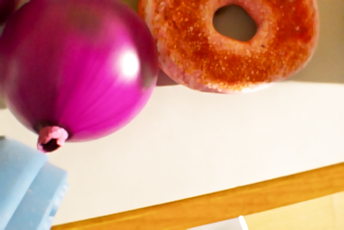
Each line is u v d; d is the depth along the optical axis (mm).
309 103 291
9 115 277
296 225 1250
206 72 259
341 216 1259
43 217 53
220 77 260
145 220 289
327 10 286
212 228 440
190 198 292
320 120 292
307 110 291
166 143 286
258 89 267
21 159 59
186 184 289
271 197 294
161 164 287
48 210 54
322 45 288
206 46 256
